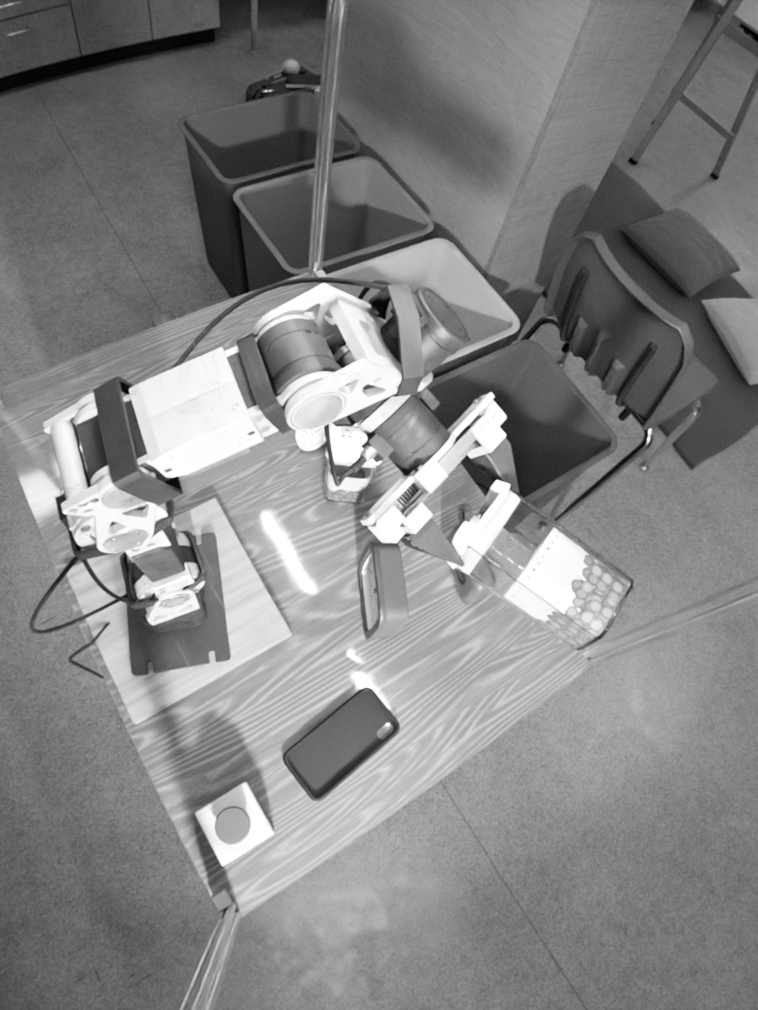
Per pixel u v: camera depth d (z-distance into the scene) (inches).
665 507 72.69
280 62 102.72
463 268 56.77
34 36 82.57
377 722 29.92
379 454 18.82
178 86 95.20
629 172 104.22
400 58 53.32
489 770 56.36
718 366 85.05
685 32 144.97
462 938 49.63
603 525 70.11
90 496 15.18
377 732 29.79
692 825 56.66
